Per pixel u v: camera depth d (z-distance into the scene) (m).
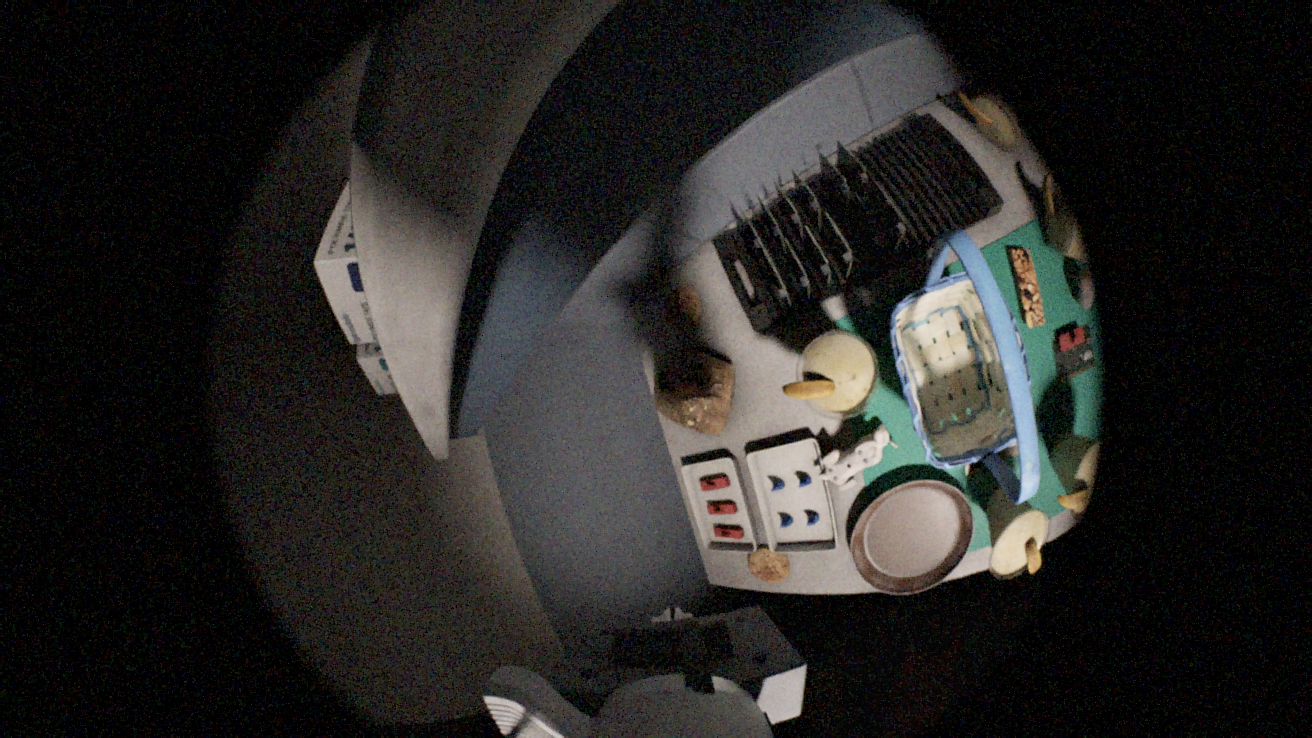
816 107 0.210
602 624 0.144
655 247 0.491
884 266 0.274
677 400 0.479
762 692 0.066
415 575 0.283
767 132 0.262
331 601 0.134
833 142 0.272
